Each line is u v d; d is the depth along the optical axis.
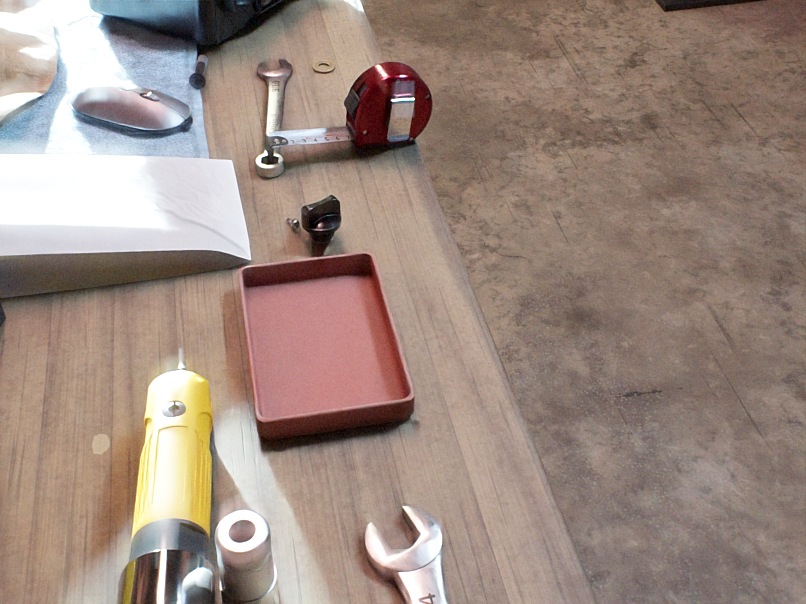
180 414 0.585
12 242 0.706
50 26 1.012
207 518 0.545
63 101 0.914
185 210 0.763
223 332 0.698
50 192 0.752
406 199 0.815
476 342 0.691
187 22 0.973
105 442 0.625
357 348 0.682
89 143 0.864
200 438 0.579
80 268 0.737
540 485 0.601
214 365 0.674
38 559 0.565
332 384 0.657
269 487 0.599
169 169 0.803
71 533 0.577
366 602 0.543
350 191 0.823
